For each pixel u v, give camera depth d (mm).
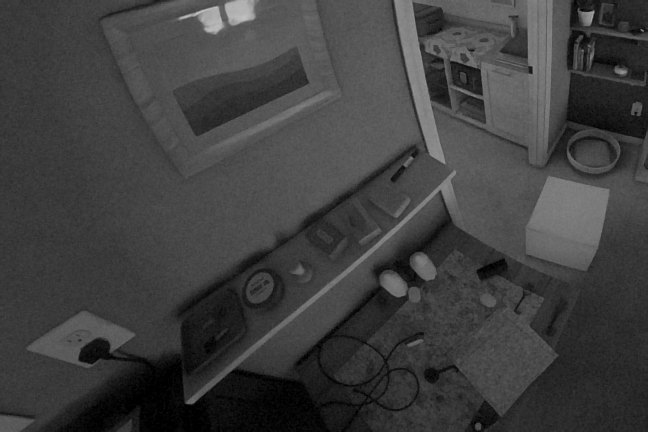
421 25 2396
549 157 2003
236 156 294
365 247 386
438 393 248
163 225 142
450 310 503
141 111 153
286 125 382
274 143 368
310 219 408
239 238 252
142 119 158
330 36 491
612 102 2060
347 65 530
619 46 1919
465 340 404
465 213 1506
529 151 1915
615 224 1325
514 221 1442
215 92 271
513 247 1248
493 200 1620
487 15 2523
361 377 249
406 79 690
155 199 145
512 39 2115
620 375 447
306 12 427
